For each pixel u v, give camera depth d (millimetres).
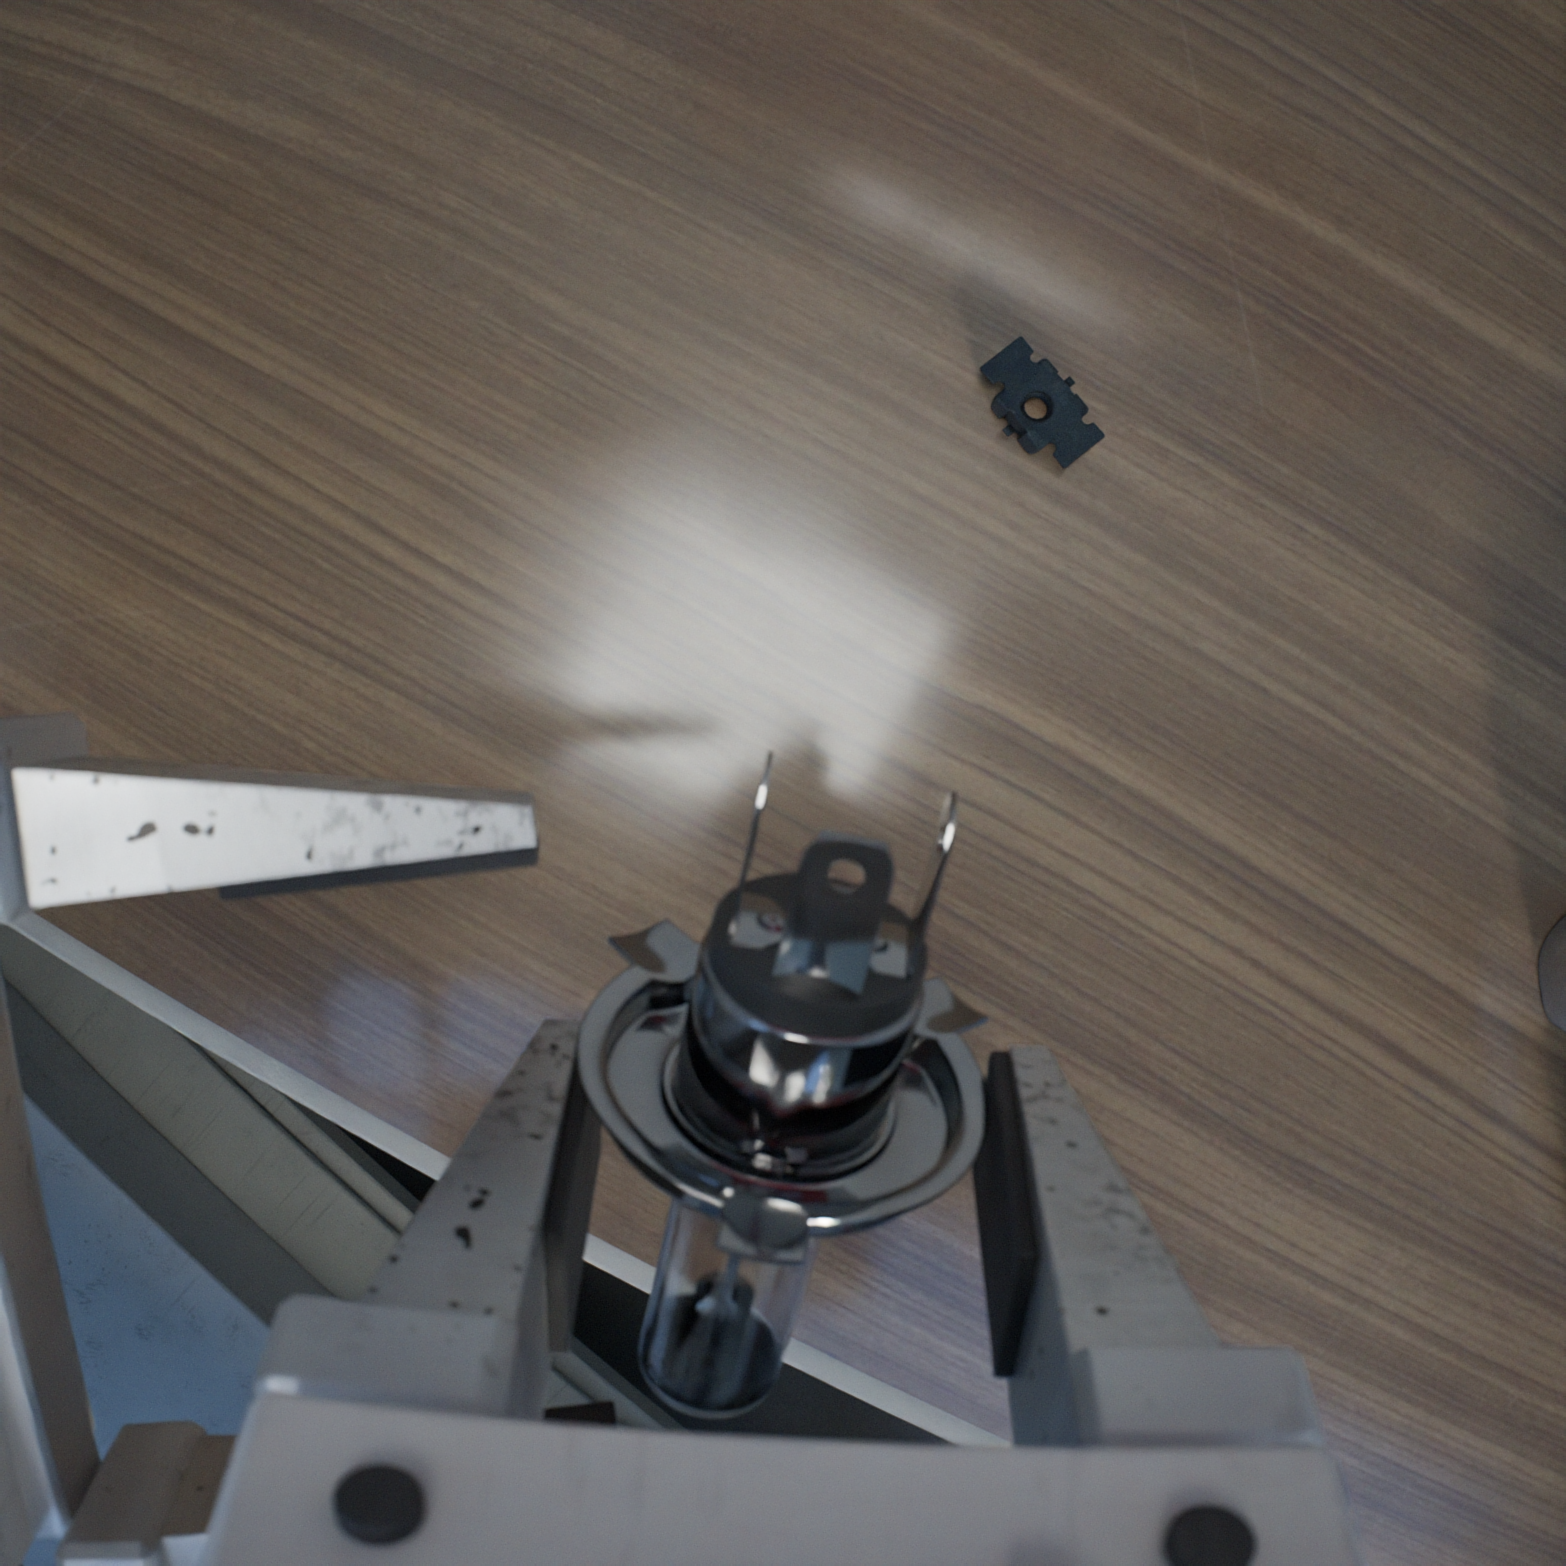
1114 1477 107
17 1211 167
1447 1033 367
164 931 366
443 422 359
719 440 359
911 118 354
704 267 356
